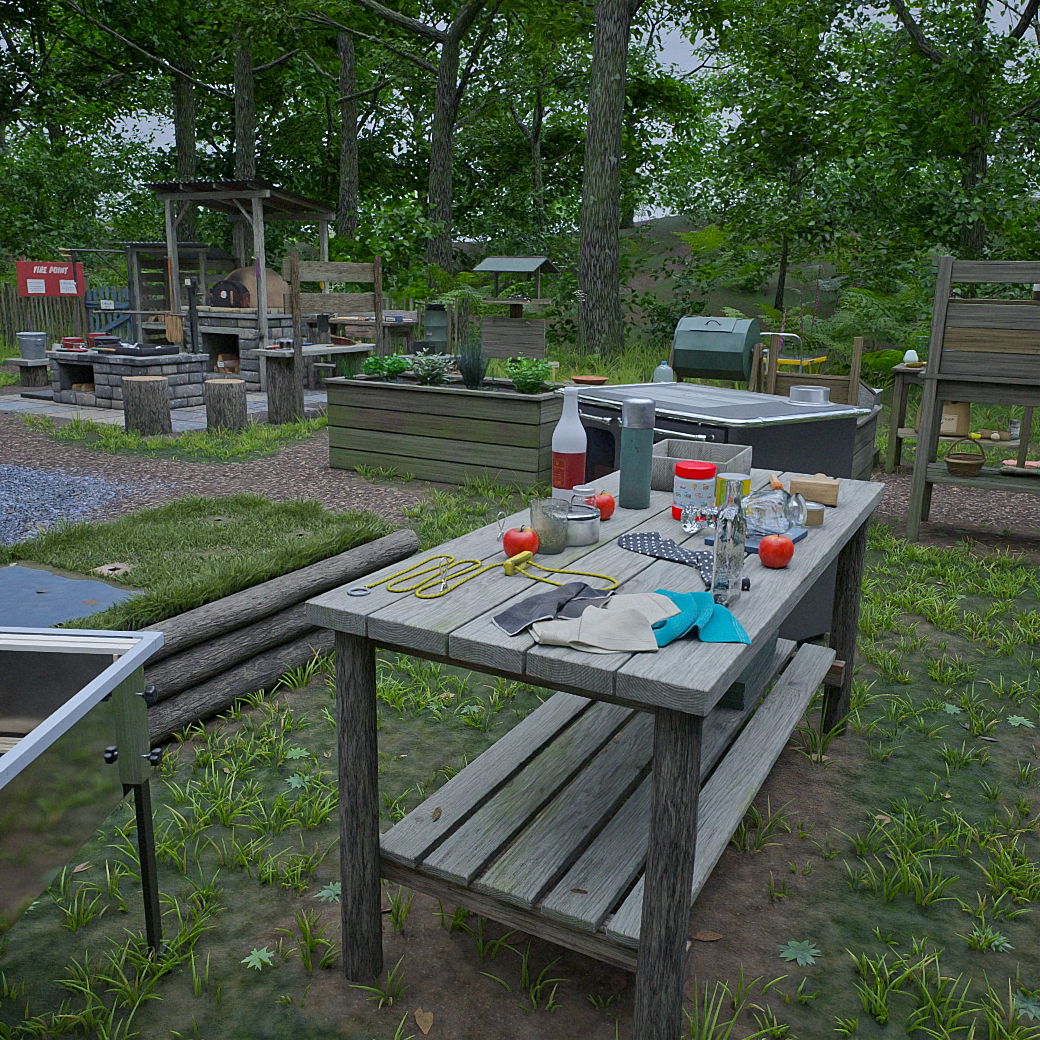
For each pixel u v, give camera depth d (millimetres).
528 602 1551
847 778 2512
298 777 2454
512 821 1810
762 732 2193
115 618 2522
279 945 1826
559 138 30221
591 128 12707
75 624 2402
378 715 2819
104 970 1738
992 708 2924
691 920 1940
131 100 27479
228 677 2789
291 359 8154
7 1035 1588
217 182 9999
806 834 2221
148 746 1773
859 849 2189
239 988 1727
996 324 4524
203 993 1713
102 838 2176
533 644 1420
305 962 1757
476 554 1865
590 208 12932
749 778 1988
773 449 3087
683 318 7380
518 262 7751
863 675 3183
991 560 4495
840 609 2668
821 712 2900
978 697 3031
